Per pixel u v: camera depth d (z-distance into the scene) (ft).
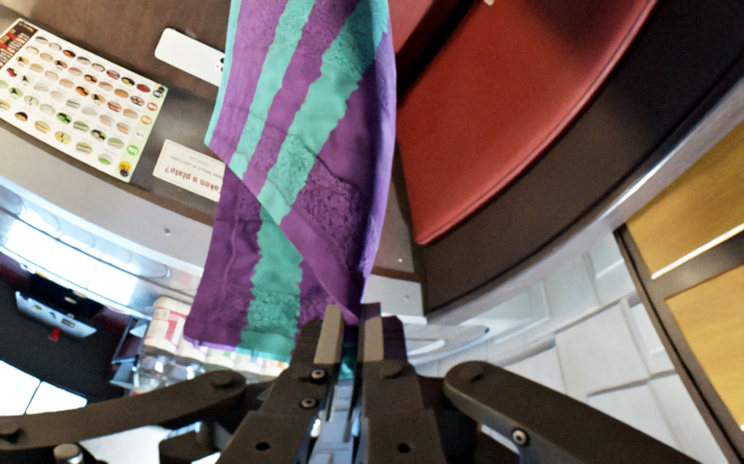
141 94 2.192
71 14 2.307
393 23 2.564
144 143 1.912
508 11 1.597
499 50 1.585
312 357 0.212
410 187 1.920
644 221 0.444
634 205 0.481
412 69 2.735
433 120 1.982
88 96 2.070
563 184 0.861
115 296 2.038
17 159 1.637
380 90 0.441
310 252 0.324
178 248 1.481
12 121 1.790
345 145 0.396
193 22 2.050
